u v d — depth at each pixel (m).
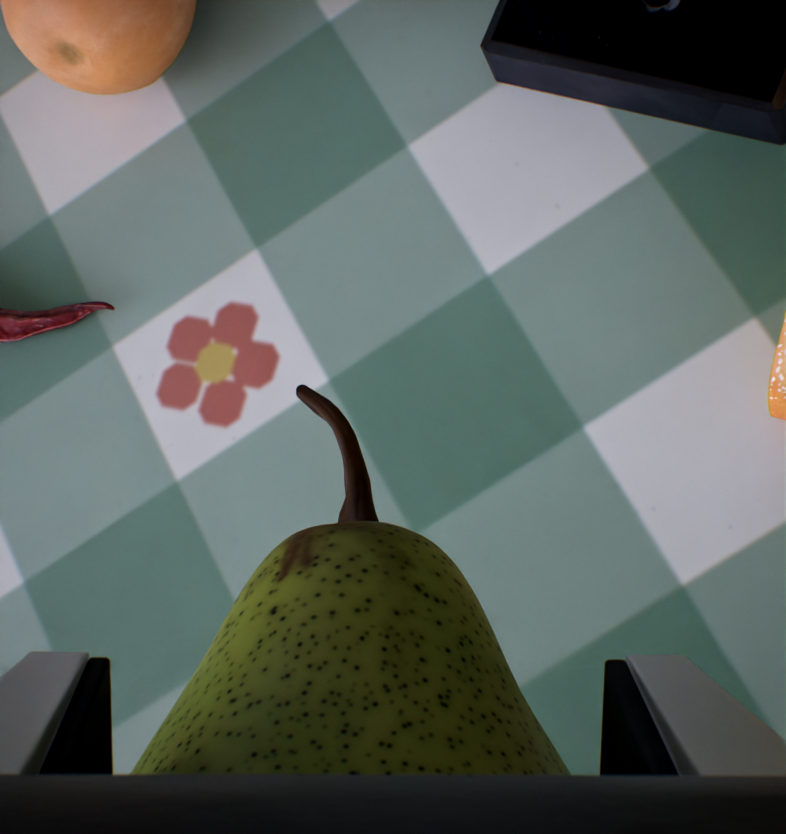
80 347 0.569
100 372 0.563
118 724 0.519
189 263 0.564
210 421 0.542
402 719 0.152
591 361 0.502
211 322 0.554
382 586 0.164
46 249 0.587
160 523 0.537
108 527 0.543
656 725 0.137
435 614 0.164
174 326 0.558
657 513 0.480
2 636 0.544
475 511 0.500
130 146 0.589
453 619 0.165
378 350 0.529
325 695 0.153
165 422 0.548
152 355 0.558
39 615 0.542
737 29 0.495
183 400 0.548
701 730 0.130
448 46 0.555
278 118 0.570
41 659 0.147
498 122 0.539
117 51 0.550
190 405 0.547
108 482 0.548
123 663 0.525
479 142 0.539
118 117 0.595
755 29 0.492
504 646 0.484
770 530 0.467
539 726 0.167
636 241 0.509
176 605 0.525
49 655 0.149
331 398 0.529
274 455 0.530
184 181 0.576
